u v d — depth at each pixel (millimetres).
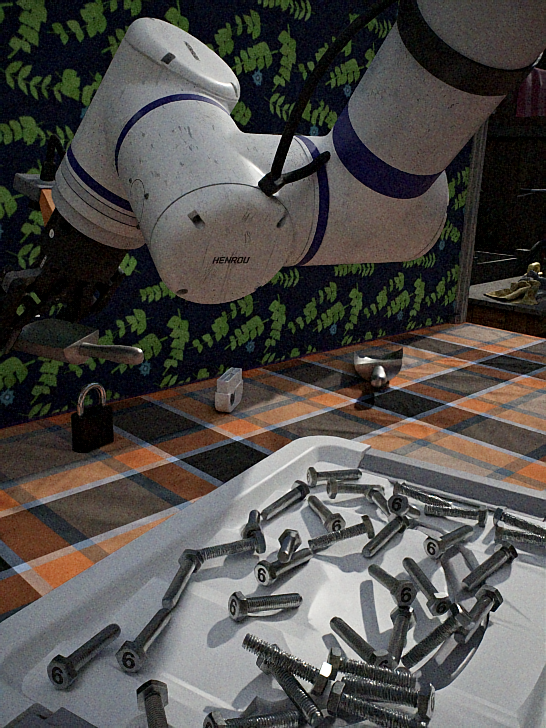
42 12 755
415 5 420
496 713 244
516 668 265
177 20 870
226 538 345
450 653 276
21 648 254
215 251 475
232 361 1064
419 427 880
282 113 1023
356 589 319
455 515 372
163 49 524
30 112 770
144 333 941
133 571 303
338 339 1229
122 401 934
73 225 604
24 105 764
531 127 6465
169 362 981
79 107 807
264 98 994
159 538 327
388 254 573
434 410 942
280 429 857
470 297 2872
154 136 496
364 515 344
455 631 272
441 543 336
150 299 935
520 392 1031
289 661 247
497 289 3082
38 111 776
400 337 1330
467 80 421
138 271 912
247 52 955
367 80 474
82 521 627
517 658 270
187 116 501
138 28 532
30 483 695
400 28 433
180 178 466
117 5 812
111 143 544
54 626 267
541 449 825
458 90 430
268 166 494
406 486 410
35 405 853
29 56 756
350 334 1250
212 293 505
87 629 278
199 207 450
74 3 777
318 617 296
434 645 274
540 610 302
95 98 568
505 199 6803
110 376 918
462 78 421
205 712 238
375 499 383
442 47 411
